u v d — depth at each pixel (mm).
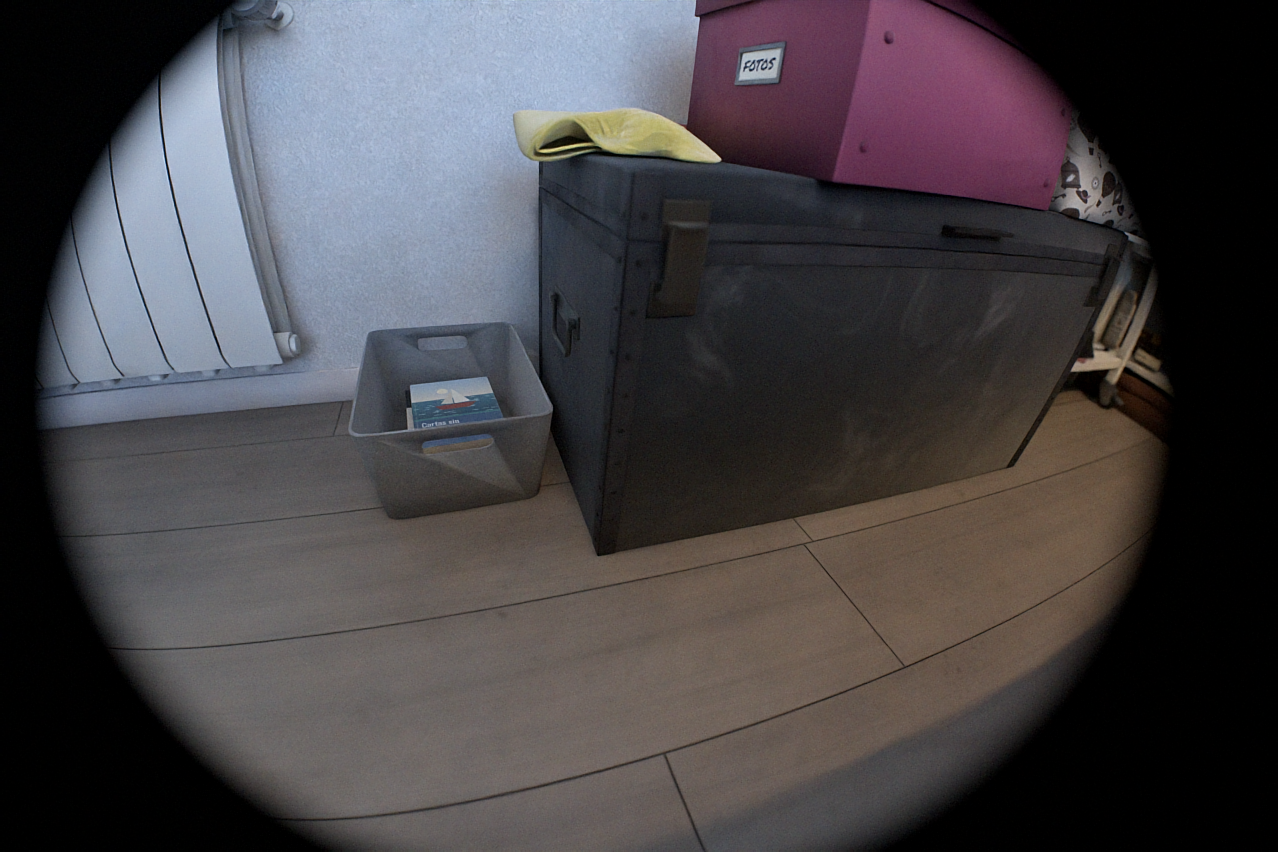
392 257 757
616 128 453
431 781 357
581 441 603
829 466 618
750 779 372
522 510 649
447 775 363
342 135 642
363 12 563
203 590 491
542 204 676
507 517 636
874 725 413
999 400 661
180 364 640
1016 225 483
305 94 598
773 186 384
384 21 577
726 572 576
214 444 722
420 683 433
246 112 586
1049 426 935
